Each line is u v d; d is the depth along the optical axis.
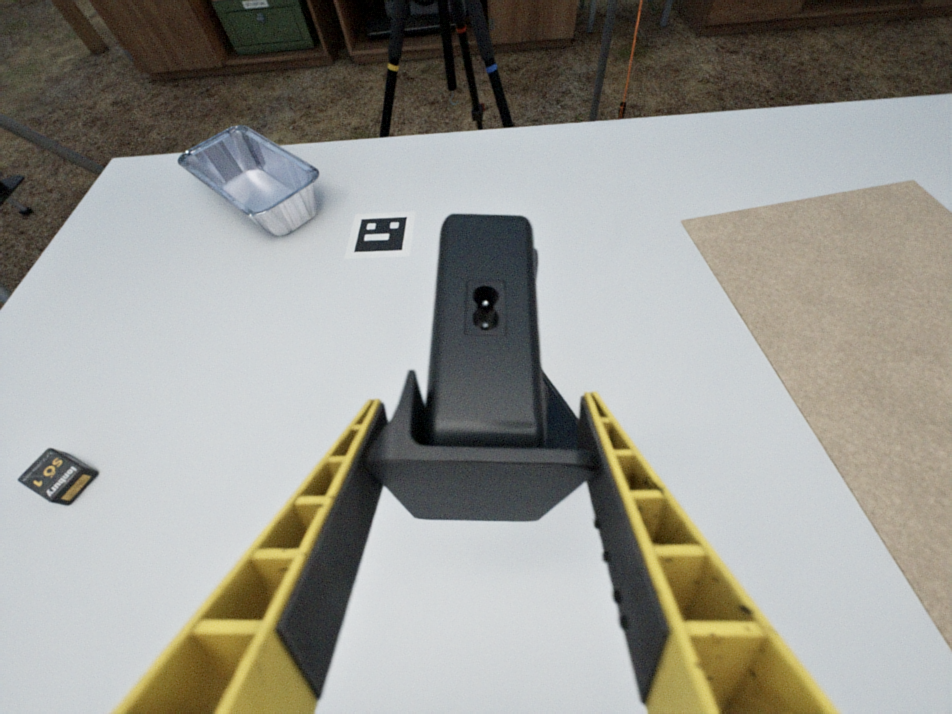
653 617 0.065
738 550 0.334
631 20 2.477
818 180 0.550
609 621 0.316
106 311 0.521
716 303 0.460
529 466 0.094
